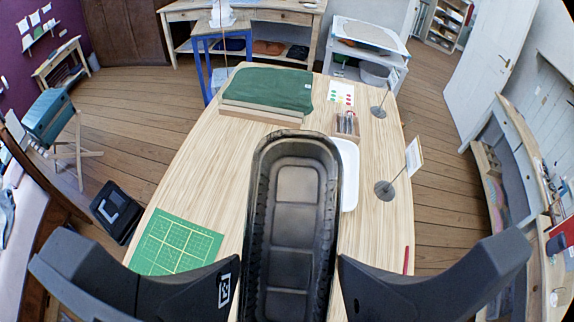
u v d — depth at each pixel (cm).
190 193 46.5
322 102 67.4
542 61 50.0
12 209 40.8
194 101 182.1
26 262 41.9
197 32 113.0
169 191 46.4
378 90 74.6
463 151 157.7
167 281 5.8
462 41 386.8
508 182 111.8
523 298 45.1
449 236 114.2
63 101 87.7
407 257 38.1
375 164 53.6
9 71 75.1
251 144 55.7
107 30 178.1
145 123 164.7
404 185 50.0
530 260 37.7
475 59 142.9
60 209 77.9
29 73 116.6
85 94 198.1
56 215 74.0
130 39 189.8
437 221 121.6
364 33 155.4
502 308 53.8
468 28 345.2
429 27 314.8
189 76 207.5
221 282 9.4
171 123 165.0
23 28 69.7
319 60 235.8
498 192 111.4
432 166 150.4
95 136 154.7
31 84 127.8
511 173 108.9
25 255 42.7
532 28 49.6
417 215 124.9
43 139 75.6
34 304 34.7
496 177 120.9
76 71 197.4
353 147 53.4
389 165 53.7
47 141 79.7
